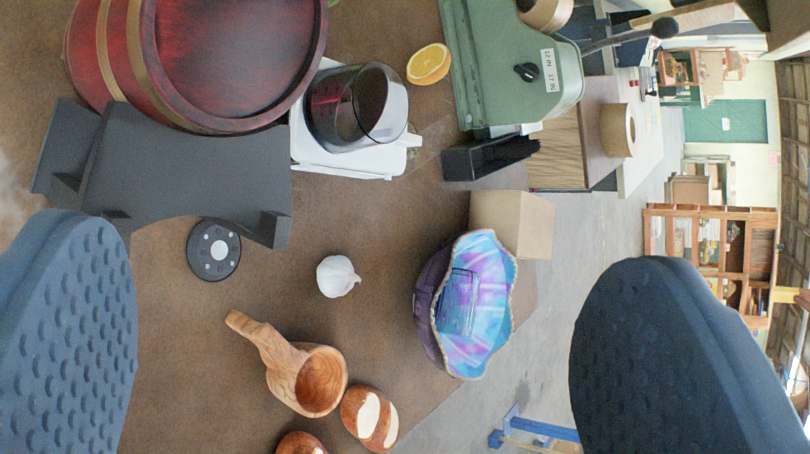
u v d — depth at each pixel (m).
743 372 0.052
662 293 0.067
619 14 1.067
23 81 0.306
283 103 0.294
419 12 0.724
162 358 0.436
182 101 0.236
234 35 0.254
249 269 0.519
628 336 0.074
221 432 0.489
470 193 0.858
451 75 0.796
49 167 0.305
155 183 0.253
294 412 0.572
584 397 0.085
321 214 0.597
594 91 1.139
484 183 0.894
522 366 3.087
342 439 0.638
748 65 7.911
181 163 0.264
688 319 0.060
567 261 3.608
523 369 3.104
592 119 1.122
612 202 4.576
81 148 0.325
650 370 0.067
